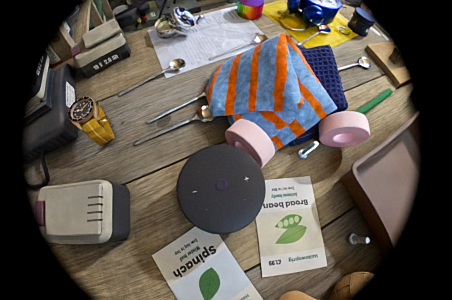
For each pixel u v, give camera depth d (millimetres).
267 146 210
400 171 255
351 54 358
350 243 216
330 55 253
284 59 218
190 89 317
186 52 353
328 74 253
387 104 308
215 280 204
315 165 263
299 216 232
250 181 190
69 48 357
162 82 324
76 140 280
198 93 313
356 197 228
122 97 312
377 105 306
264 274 208
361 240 197
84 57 297
